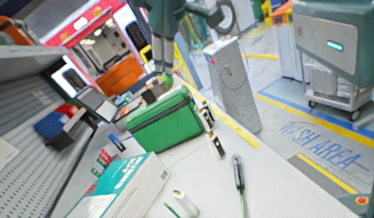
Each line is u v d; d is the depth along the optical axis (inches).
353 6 8.05
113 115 40.55
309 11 11.73
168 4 10.34
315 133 67.49
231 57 65.19
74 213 16.09
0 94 32.60
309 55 13.85
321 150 61.32
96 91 40.21
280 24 86.63
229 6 207.05
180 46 145.13
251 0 209.51
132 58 59.52
